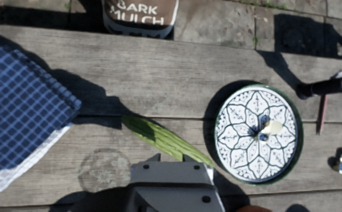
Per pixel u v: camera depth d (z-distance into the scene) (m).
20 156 0.243
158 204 0.120
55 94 0.264
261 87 0.376
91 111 0.325
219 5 1.240
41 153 0.289
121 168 0.330
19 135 0.246
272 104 0.382
